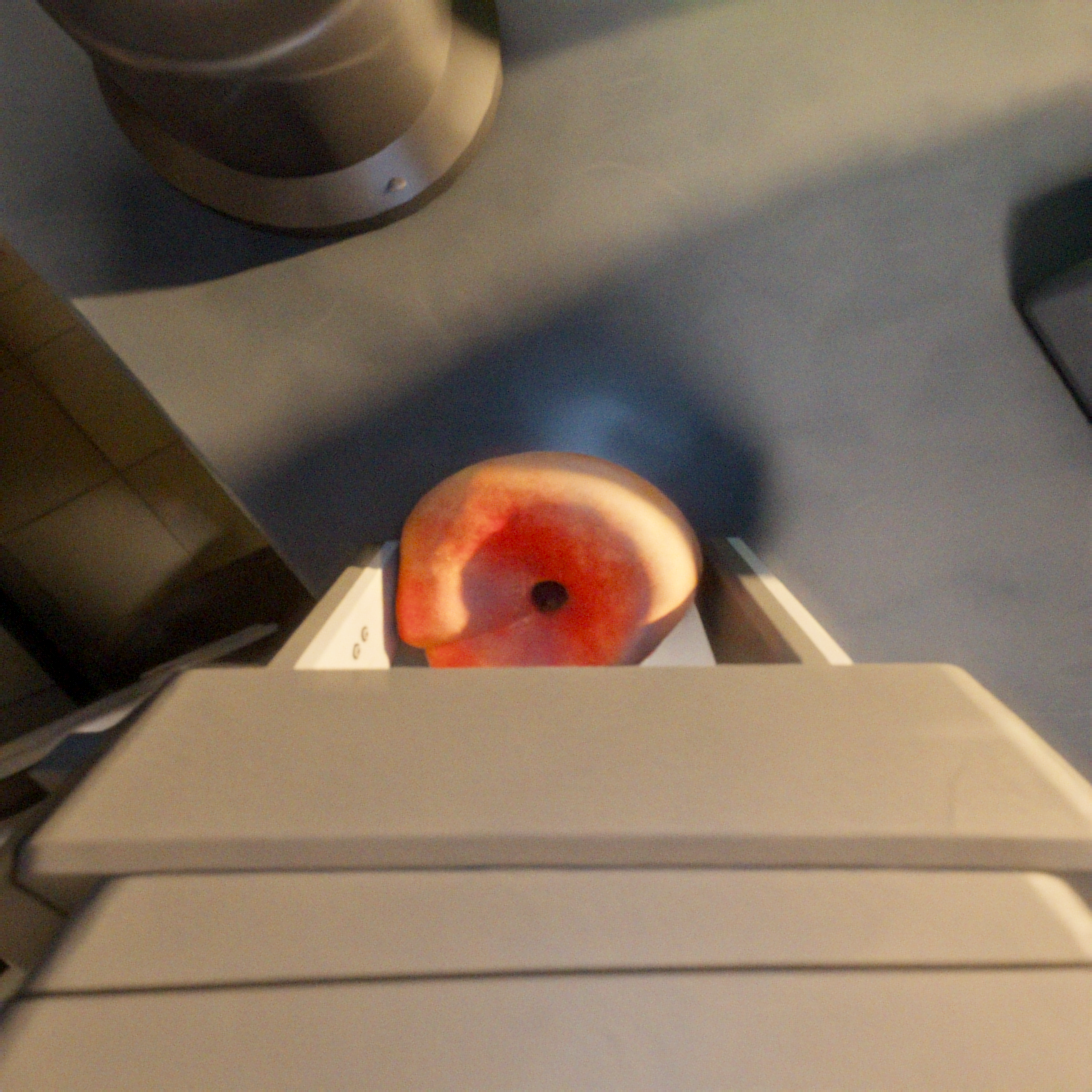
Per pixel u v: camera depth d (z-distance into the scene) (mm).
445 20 108
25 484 1035
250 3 88
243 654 712
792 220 125
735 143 124
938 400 130
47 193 132
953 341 128
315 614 92
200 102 97
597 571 106
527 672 62
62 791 52
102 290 134
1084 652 138
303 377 136
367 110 105
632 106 123
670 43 121
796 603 94
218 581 870
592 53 122
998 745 52
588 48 122
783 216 125
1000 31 118
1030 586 136
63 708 965
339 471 139
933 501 134
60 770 64
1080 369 121
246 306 134
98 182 131
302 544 142
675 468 135
